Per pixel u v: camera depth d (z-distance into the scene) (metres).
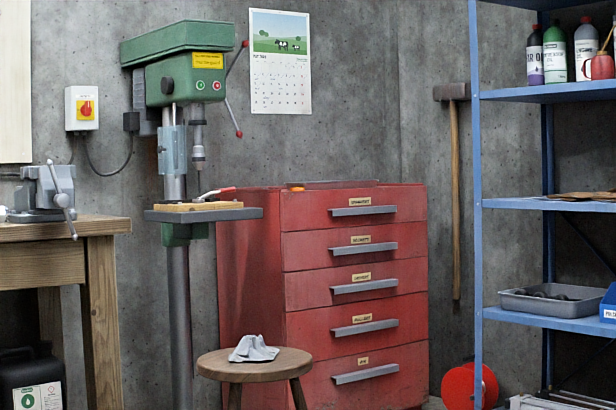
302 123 3.509
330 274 3.003
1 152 2.744
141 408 3.107
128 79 3.038
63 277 2.283
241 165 3.340
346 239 3.041
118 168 3.028
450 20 3.534
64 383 2.534
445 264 3.646
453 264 3.529
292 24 3.457
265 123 3.401
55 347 2.771
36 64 2.825
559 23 2.837
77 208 2.938
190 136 3.200
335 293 2.976
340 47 3.616
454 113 3.486
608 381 2.978
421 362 3.286
